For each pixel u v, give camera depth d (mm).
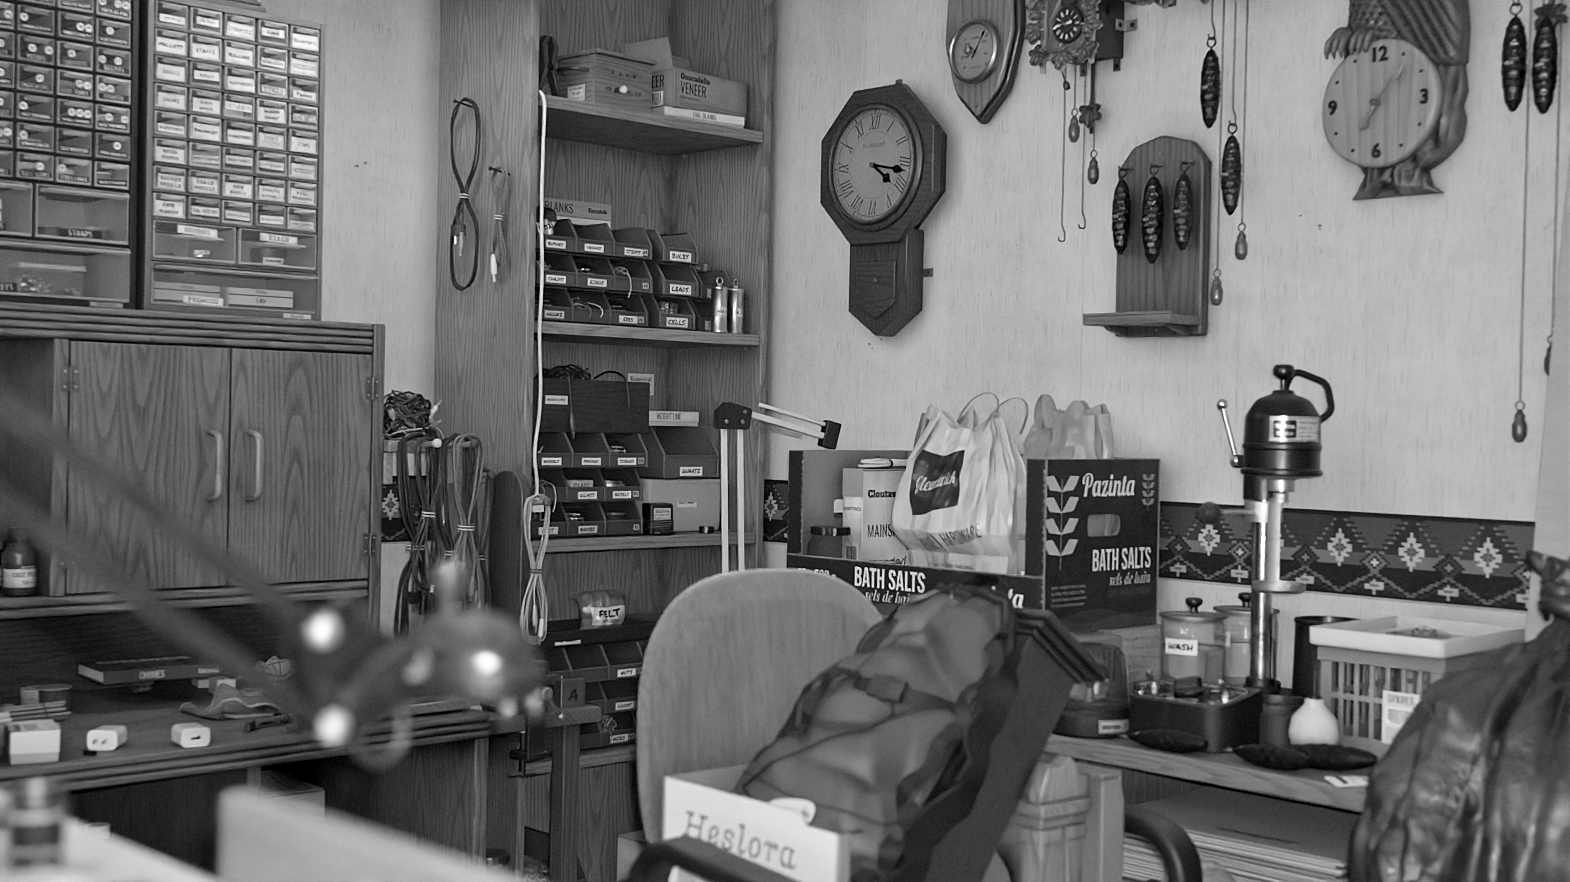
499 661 807
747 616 2109
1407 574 2669
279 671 3149
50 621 2966
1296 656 2649
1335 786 2257
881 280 3368
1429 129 2604
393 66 3423
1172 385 2968
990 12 3211
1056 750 2571
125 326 2772
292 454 2968
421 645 810
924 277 3366
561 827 3071
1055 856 2018
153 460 2806
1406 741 1976
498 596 3210
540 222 3244
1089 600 2815
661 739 2008
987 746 1907
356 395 3047
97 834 994
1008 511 2841
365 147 3386
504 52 3295
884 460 3215
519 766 3249
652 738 2004
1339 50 2693
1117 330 2981
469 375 3370
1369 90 2665
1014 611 1996
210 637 746
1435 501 2639
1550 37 2457
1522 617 2545
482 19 3347
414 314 3465
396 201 3433
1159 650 2917
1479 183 2595
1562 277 2400
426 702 2813
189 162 2890
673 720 2015
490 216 3324
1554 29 2461
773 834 1838
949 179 3323
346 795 3114
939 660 1991
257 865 835
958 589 2058
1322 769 2356
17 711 2655
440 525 3127
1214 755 2439
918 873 1844
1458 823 1882
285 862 816
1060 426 3004
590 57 3365
